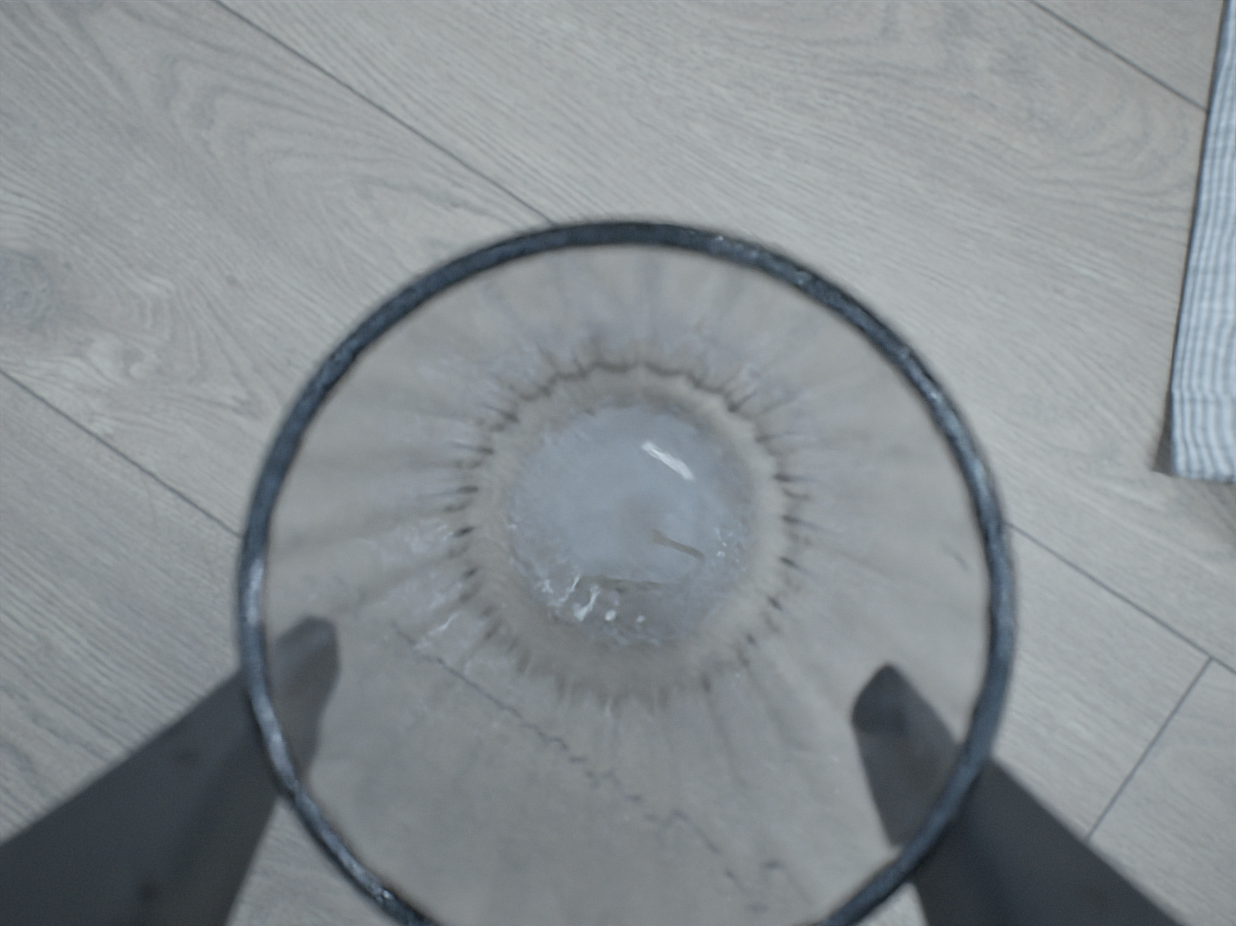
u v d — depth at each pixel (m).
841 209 0.171
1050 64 0.169
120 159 0.177
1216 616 0.167
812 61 0.171
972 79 0.170
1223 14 0.168
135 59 0.177
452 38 0.174
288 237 0.175
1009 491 0.169
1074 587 0.168
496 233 0.173
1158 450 0.168
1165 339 0.168
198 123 0.176
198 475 0.176
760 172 0.171
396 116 0.175
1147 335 0.168
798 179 0.171
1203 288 0.165
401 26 0.175
